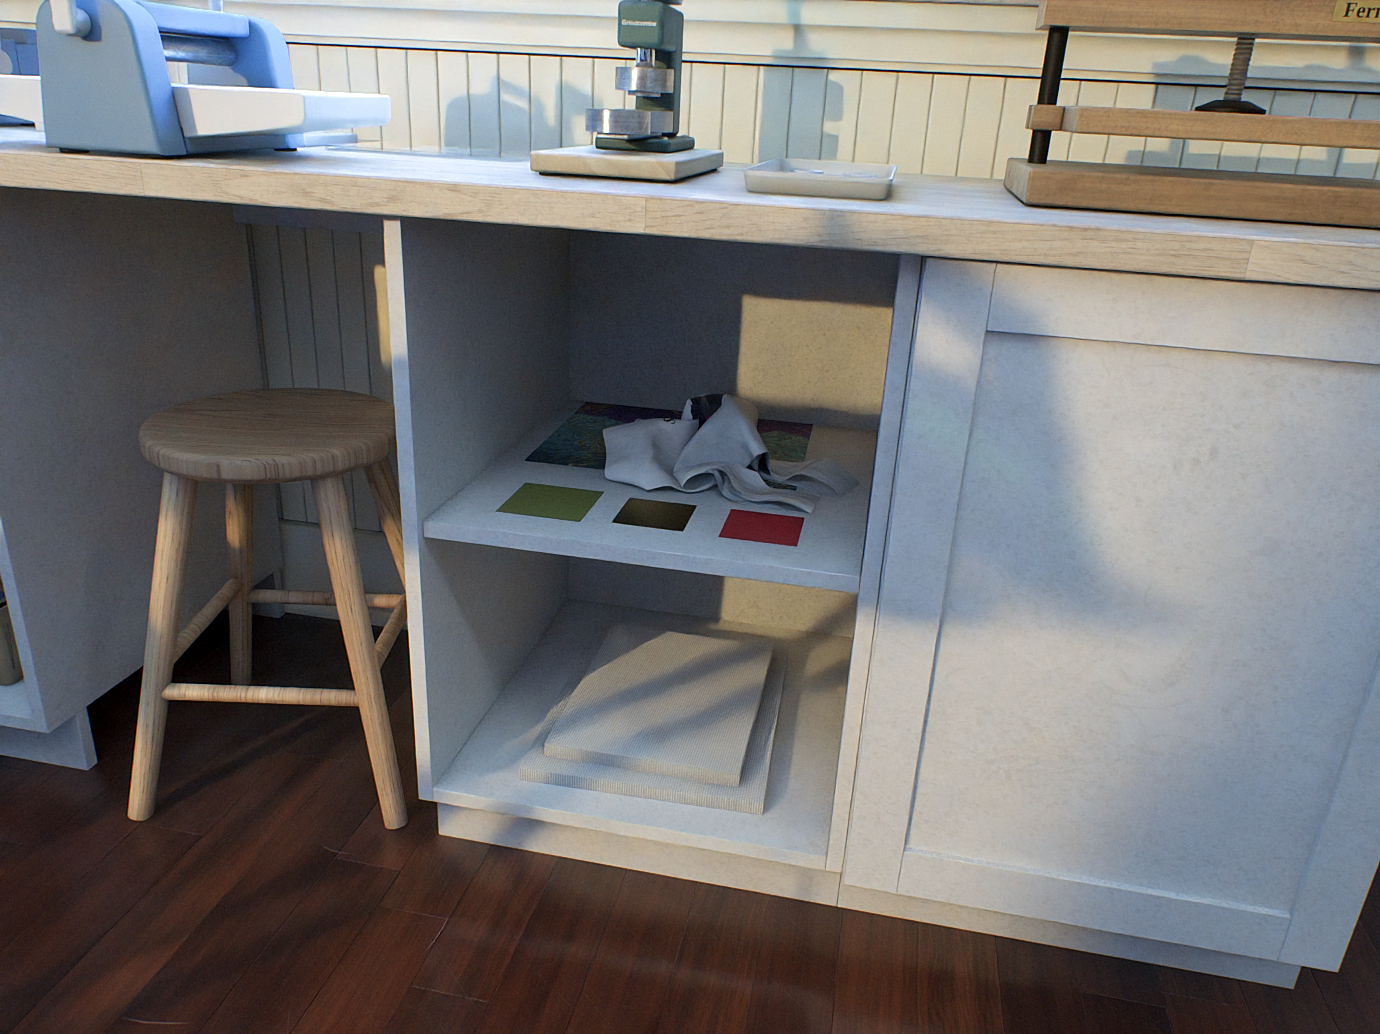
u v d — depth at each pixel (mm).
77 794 1274
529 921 1116
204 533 1493
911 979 1067
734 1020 1009
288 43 1420
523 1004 1014
